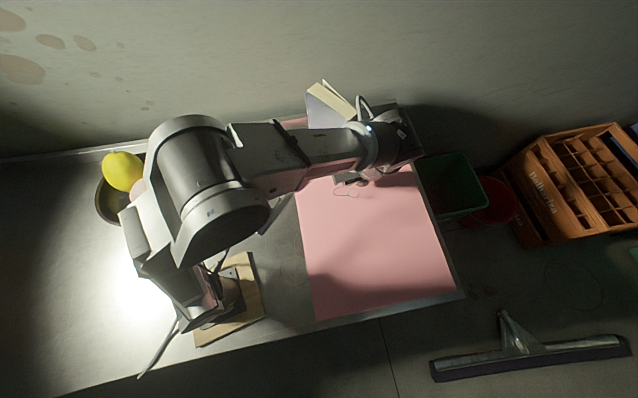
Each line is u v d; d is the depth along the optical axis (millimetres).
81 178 635
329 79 605
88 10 401
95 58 463
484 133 997
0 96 502
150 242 194
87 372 474
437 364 1016
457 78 687
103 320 507
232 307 489
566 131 1049
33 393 465
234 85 567
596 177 1083
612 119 1113
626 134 1037
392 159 315
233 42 480
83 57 459
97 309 515
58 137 610
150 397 1024
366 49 550
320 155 229
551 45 653
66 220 592
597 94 907
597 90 884
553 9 561
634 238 1260
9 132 577
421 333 1098
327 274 533
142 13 414
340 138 263
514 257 1225
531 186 1125
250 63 526
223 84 559
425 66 626
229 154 180
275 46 503
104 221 589
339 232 569
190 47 473
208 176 172
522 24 577
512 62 676
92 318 509
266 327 497
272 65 540
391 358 1062
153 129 639
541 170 1065
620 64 784
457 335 1094
